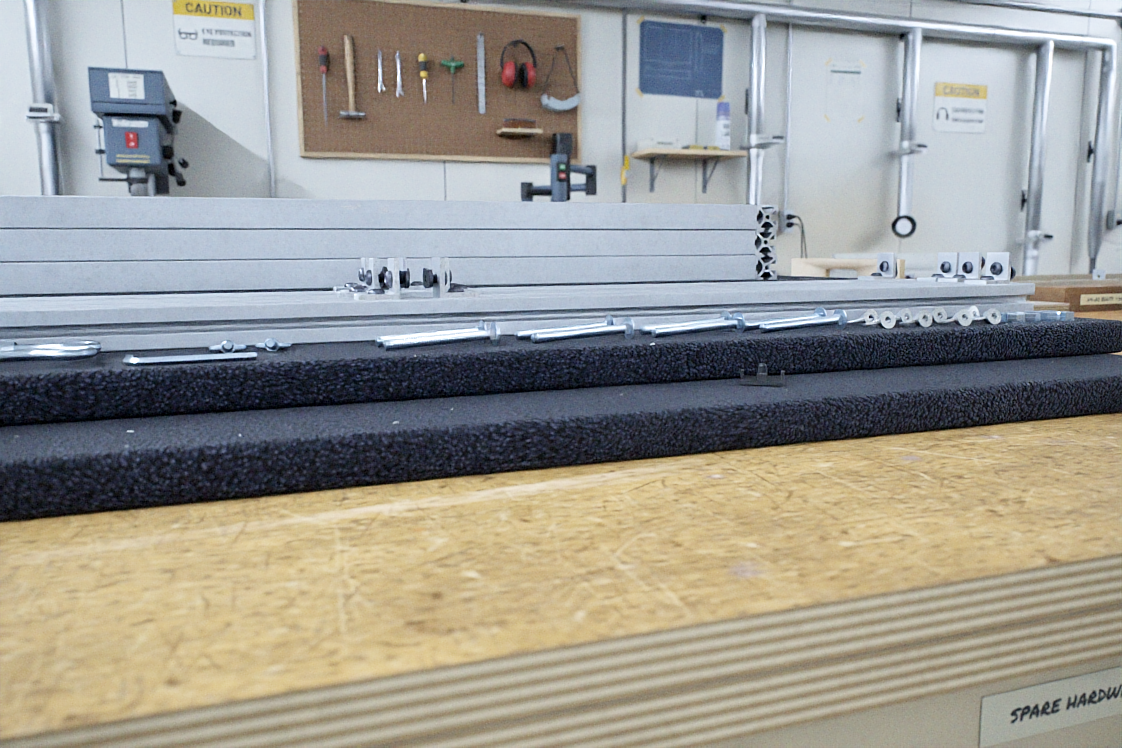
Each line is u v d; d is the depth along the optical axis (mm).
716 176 4183
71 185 3291
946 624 269
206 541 309
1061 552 290
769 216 882
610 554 292
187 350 490
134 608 250
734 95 4158
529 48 3714
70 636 232
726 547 298
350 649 223
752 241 880
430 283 542
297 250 732
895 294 662
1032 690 355
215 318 500
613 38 3921
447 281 553
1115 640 295
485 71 3725
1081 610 288
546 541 306
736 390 484
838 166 4403
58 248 672
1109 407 529
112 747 192
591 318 580
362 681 209
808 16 4110
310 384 439
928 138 4564
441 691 216
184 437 371
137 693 202
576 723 230
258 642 228
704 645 240
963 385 495
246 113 3459
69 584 269
